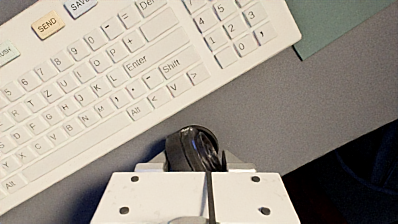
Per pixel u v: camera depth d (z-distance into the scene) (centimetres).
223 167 27.3
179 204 20.7
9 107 31.3
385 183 90.0
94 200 35.5
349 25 29.0
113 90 30.5
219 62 29.0
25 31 29.1
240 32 28.2
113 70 29.6
